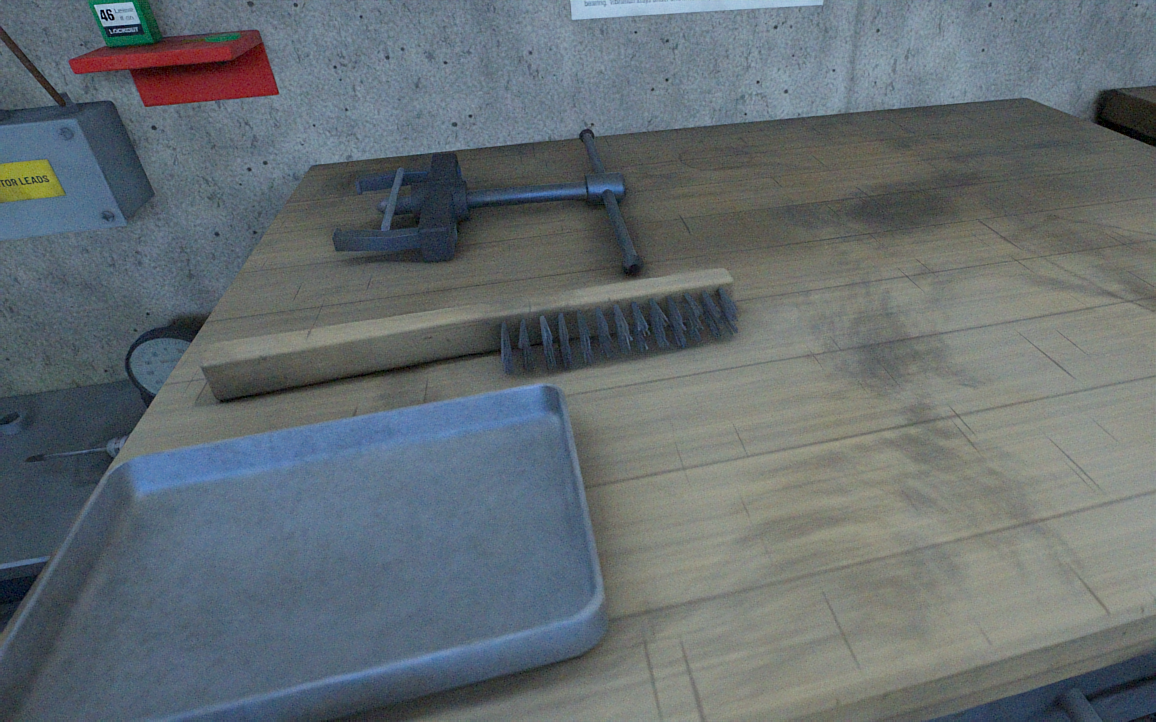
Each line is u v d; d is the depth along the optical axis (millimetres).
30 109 594
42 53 584
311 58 638
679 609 243
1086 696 322
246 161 673
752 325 402
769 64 745
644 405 341
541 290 444
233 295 449
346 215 559
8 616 723
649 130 754
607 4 672
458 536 270
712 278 398
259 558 263
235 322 419
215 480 296
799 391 348
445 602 245
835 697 217
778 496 288
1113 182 580
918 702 230
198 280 725
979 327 394
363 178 556
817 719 218
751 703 214
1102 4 799
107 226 604
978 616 237
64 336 722
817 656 227
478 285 452
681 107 748
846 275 451
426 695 218
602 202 555
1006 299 419
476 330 373
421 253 495
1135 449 305
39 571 555
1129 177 590
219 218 696
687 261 473
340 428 301
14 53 521
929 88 806
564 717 212
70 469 639
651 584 253
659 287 390
